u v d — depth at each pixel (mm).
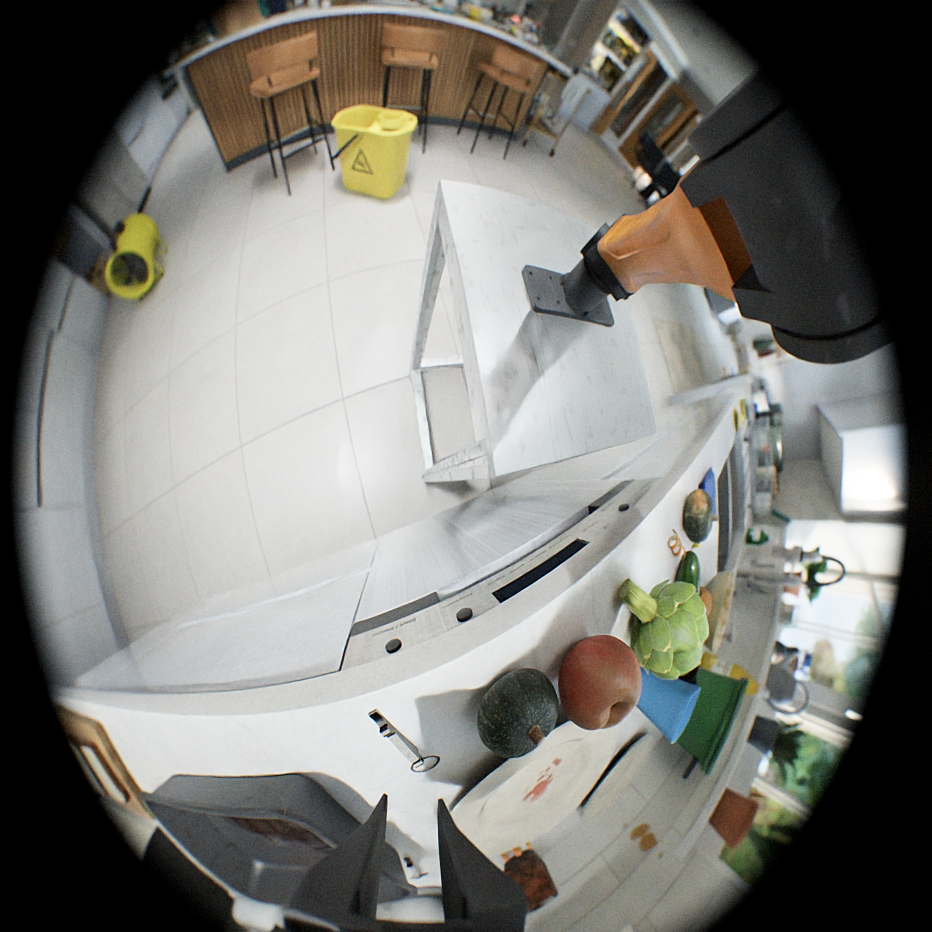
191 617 410
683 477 268
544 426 289
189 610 487
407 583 386
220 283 742
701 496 233
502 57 486
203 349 730
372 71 559
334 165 931
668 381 1752
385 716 143
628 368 352
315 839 98
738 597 421
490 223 285
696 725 188
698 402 955
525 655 178
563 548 303
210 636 286
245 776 90
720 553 531
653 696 177
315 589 484
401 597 341
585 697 134
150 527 579
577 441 304
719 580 256
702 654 341
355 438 987
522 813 169
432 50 405
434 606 289
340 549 950
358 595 393
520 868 142
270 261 845
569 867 144
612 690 125
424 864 132
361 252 1001
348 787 125
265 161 751
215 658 211
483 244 279
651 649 160
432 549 526
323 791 111
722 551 524
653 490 280
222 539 767
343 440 972
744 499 509
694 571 220
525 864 147
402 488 1037
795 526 358
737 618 371
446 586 337
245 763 94
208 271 701
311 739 122
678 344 1928
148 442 588
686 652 133
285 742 114
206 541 732
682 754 217
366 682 154
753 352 3214
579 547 285
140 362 532
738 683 168
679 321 2037
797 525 347
